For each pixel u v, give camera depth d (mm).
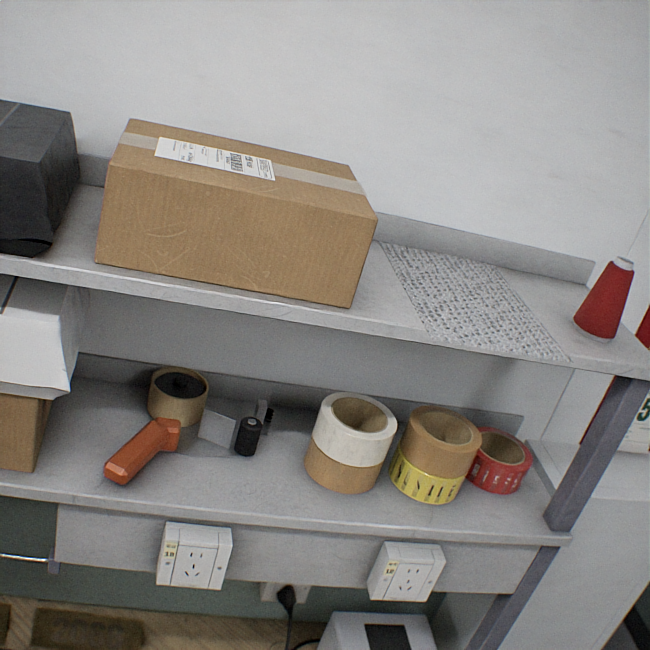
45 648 1198
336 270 783
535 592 1276
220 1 853
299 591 1337
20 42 835
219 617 1376
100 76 873
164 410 1012
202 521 925
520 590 1105
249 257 761
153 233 733
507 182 1034
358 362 1145
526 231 1078
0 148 677
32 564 1249
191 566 915
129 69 875
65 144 803
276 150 891
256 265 767
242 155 828
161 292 746
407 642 1269
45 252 731
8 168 664
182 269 757
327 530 951
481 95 964
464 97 962
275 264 769
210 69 892
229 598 1366
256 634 1364
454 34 918
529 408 1250
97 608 1310
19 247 698
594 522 1206
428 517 1004
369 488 1020
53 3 820
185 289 749
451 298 921
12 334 762
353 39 902
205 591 1346
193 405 1018
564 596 1299
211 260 757
